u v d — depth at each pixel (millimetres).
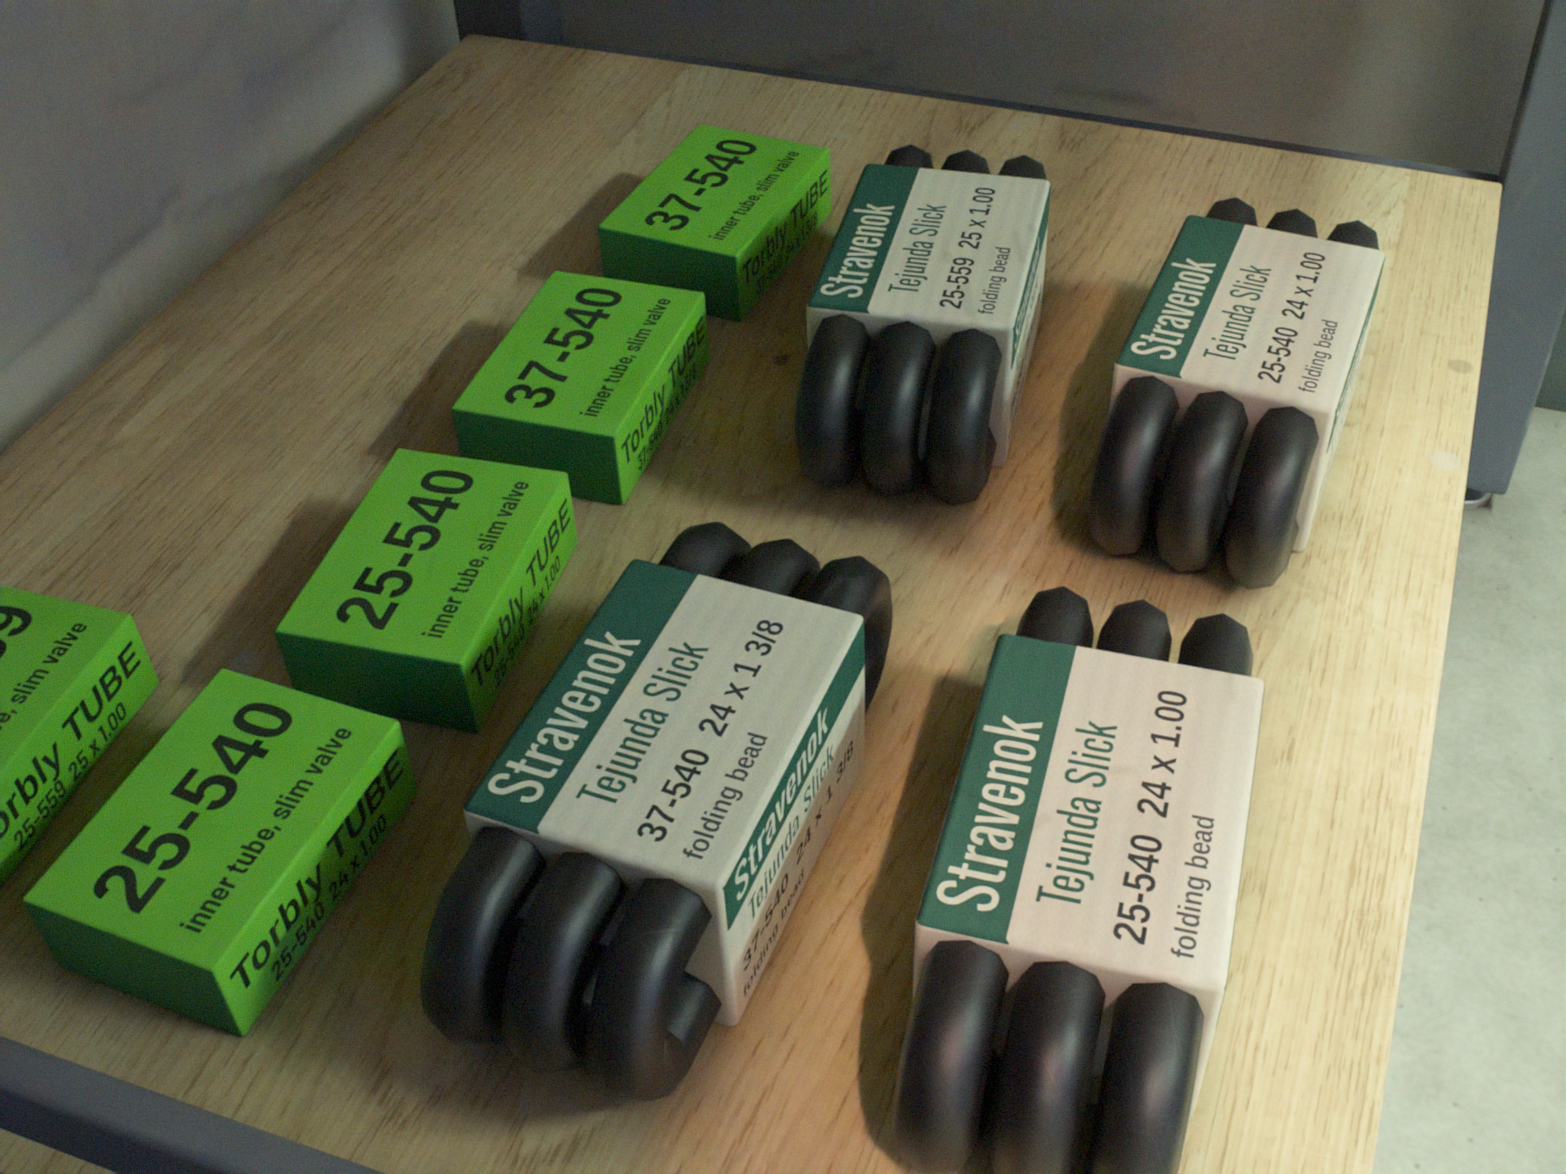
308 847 547
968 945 469
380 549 651
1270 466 624
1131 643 553
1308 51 1020
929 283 707
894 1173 496
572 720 533
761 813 504
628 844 496
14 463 760
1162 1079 440
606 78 1015
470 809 509
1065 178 911
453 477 681
